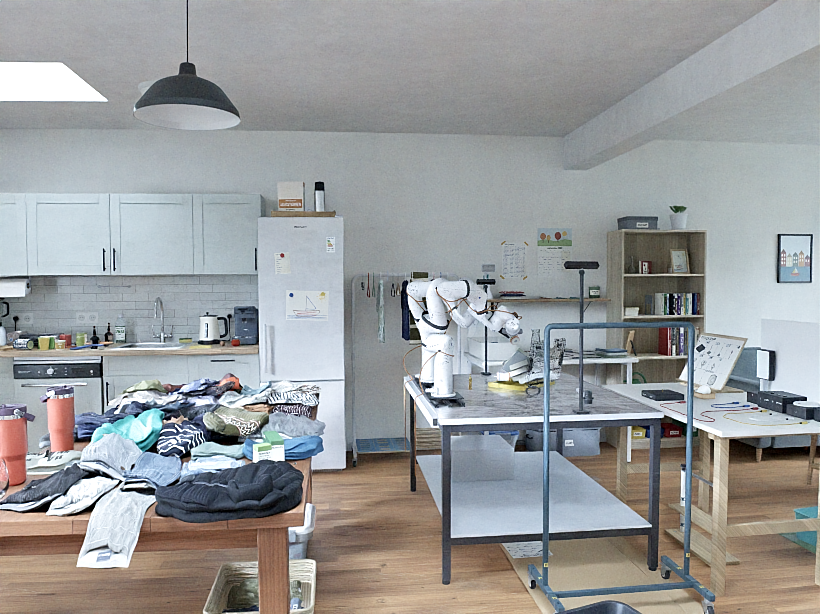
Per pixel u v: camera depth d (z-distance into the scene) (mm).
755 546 3269
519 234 5384
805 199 5665
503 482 3674
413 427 4222
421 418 5348
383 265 5268
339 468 4633
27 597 2763
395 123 4929
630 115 4167
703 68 3323
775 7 2754
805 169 5655
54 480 1797
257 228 4813
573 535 2959
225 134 5091
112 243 4700
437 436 4966
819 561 2817
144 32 3082
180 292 5093
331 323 4587
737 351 3466
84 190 4987
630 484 4337
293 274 4545
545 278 5423
